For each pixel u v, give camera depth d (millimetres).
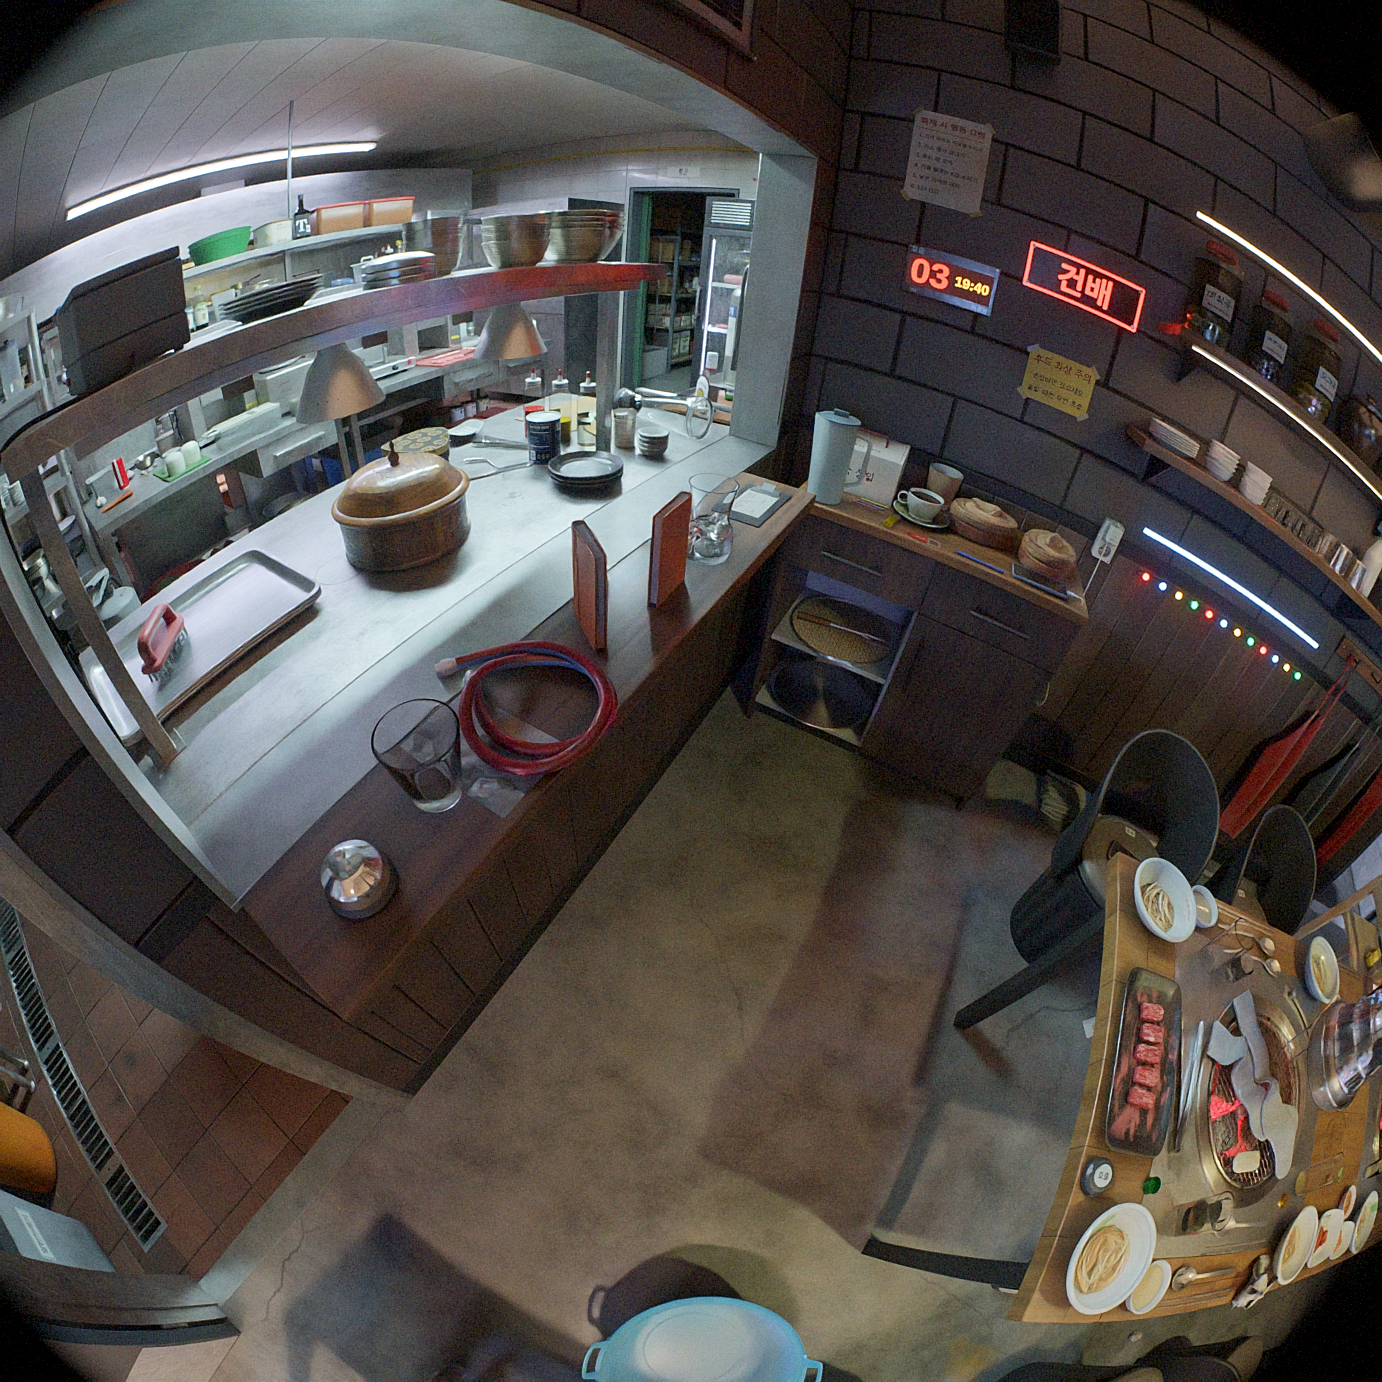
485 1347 571
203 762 596
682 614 885
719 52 479
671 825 1654
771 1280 757
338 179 2531
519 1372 531
